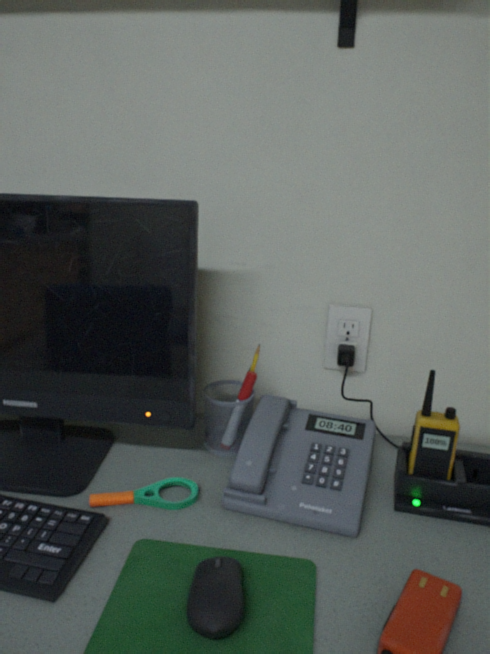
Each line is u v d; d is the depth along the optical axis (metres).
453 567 0.691
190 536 0.733
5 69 0.888
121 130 0.890
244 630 0.595
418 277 0.886
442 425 0.766
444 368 0.930
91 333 0.791
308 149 0.850
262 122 0.848
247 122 0.852
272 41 0.807
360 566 0.691
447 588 0.616
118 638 0.580
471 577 0.676
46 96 0.892
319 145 0.845
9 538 0.690
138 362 0.795
